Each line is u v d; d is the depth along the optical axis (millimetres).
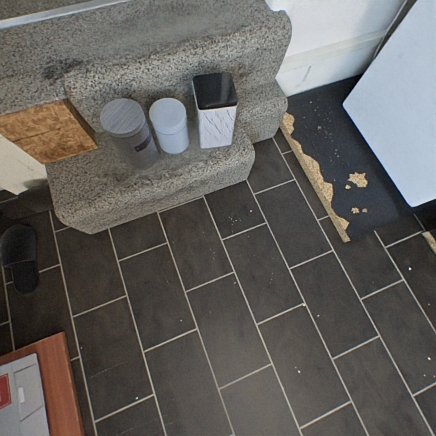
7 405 584
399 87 772
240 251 888
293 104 1043
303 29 790
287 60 862
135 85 651
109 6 670
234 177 897
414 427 742
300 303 840
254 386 761
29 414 636
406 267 890
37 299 817
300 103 1046
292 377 772
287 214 938
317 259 889
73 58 610
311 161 962
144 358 774
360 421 742
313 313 832
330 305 841
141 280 846
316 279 867
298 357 789
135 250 877
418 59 695
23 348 754
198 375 765
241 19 672
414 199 860
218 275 860
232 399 748
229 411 739
